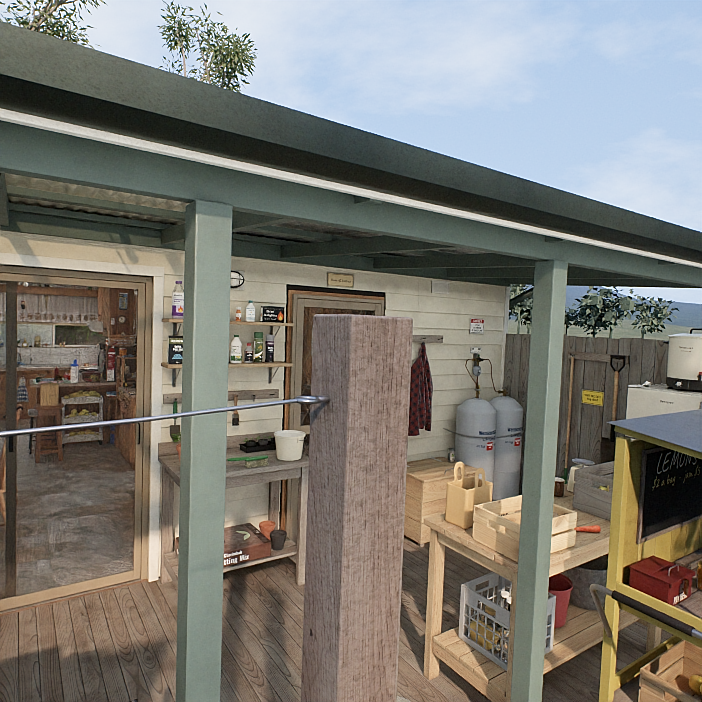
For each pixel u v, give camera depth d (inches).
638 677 86.24
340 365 22.58
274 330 152.78
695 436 76.00
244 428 149.47
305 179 48.15
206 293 46.62
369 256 165.34
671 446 72.33
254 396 147.98
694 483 92.79
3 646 108.07
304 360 158.10
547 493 78.08
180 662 49.33
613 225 70.44
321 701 23.90
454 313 194.02
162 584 135.58
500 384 211.59
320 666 23.99
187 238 47.72
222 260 47.25
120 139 39.09
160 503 137.20
